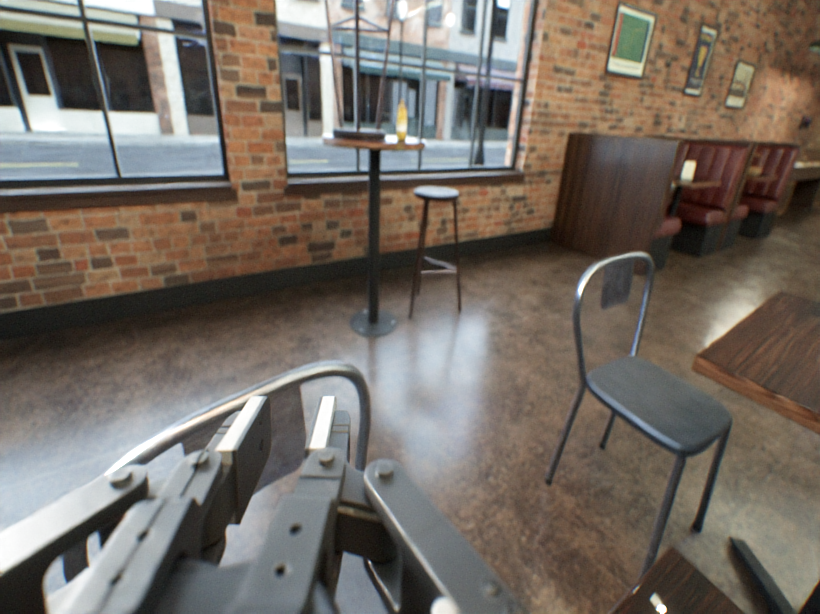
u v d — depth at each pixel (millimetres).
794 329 973
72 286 2252
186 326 2397
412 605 81
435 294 3029
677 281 3579
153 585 65
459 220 3725
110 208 2232
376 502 94
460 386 2005
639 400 1215
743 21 5423
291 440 648
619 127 4642
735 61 5665
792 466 1636
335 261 3131
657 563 430
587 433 1747
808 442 1770
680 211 4312
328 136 2034
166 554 70
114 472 94
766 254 4560
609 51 4086
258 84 2438
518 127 3924
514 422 1786
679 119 5332
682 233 4392
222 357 2123
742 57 5741
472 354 2284
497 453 1614
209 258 2610
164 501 81
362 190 3050
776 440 1771
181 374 1972
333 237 3059
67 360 2026
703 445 1055
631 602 393
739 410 1950
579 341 1247
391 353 2248
